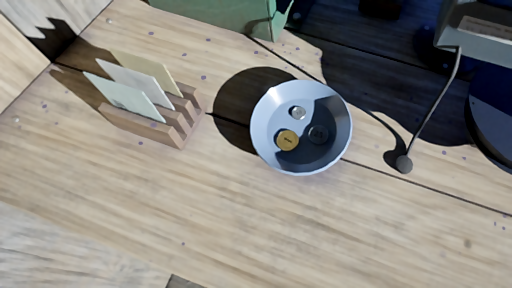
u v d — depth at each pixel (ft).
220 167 1.320
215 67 1.581
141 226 1.188
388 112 1.498
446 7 1.112
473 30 1.058
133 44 1.630
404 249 1.193
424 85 1.589
